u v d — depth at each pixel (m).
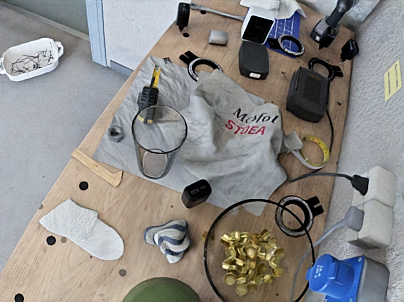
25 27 1.762
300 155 0.663
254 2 0.872
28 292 0.441
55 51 1.693
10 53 1.603
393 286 0.344
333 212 0.614
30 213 1.310
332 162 0.693
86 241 0.499
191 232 0.552
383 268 0.365
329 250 0.555
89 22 1.471
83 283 0.471
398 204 0.416
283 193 0.628
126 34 1.470
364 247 0.433
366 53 0.803
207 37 0.778
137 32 1.430
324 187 0.658
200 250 0.541
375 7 0.865
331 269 0.360
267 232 0.534
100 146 0.583
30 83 1.597
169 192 0.576
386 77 0.623
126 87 0.656
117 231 0.523
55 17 1.848
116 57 1.660
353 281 0.361
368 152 0.579
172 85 0.682
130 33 1.454
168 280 0.441
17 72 1.598
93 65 1.741
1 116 1.473
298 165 0.667
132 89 0.656
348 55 0.807
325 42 0.806
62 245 0.490
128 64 1.674
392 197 0.429
